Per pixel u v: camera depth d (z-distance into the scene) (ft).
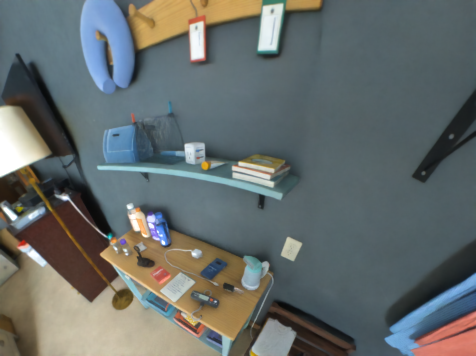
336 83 0.687
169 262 2.820
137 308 5.080
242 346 4.567
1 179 10.148
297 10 0.434
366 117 0.759
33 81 1.252
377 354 2.713
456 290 0.881
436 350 1.148
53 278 5.688
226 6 0.504
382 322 2.147
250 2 0.458
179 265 2.785
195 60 0.809
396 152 0.809
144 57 0.954
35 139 1.271
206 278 2.648
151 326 4.779
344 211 1.468
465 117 0.418
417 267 1.309
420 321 1.322
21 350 3.886
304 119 1.007
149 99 1.354
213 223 2.705
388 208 1.157
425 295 1.420
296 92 0.859
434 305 1.106
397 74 0.478
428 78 0.410
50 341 4.211
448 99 0.420
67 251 3.615
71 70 1.210
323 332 2.876
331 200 1.468
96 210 4.768
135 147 1.618
